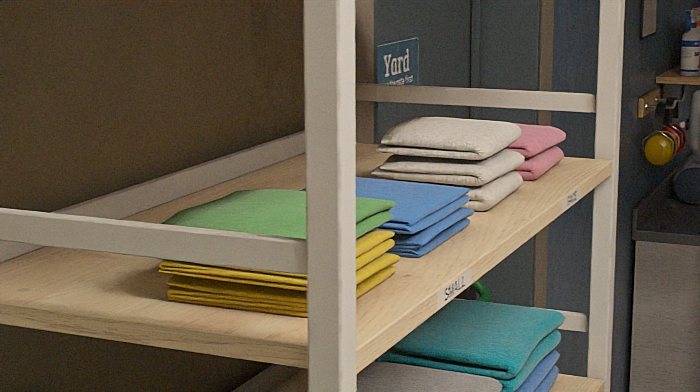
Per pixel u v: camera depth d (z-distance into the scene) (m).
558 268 3.259
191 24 1.521
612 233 1.736
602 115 1.707
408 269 1.164
